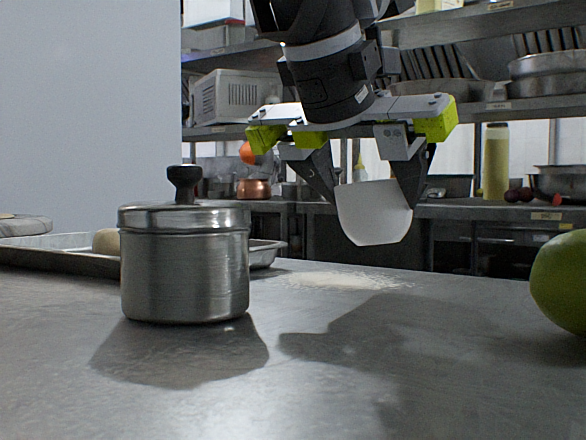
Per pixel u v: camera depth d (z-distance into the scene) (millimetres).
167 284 382
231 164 7402
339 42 429
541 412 244
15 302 465
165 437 220
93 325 391
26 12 1470
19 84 1464
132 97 1727
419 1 2641
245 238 411
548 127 5214
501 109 2299
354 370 298
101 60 1641
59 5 1537
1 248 651
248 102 3102
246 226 406
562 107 2204
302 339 356
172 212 377
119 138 1698
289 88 6670
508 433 224
